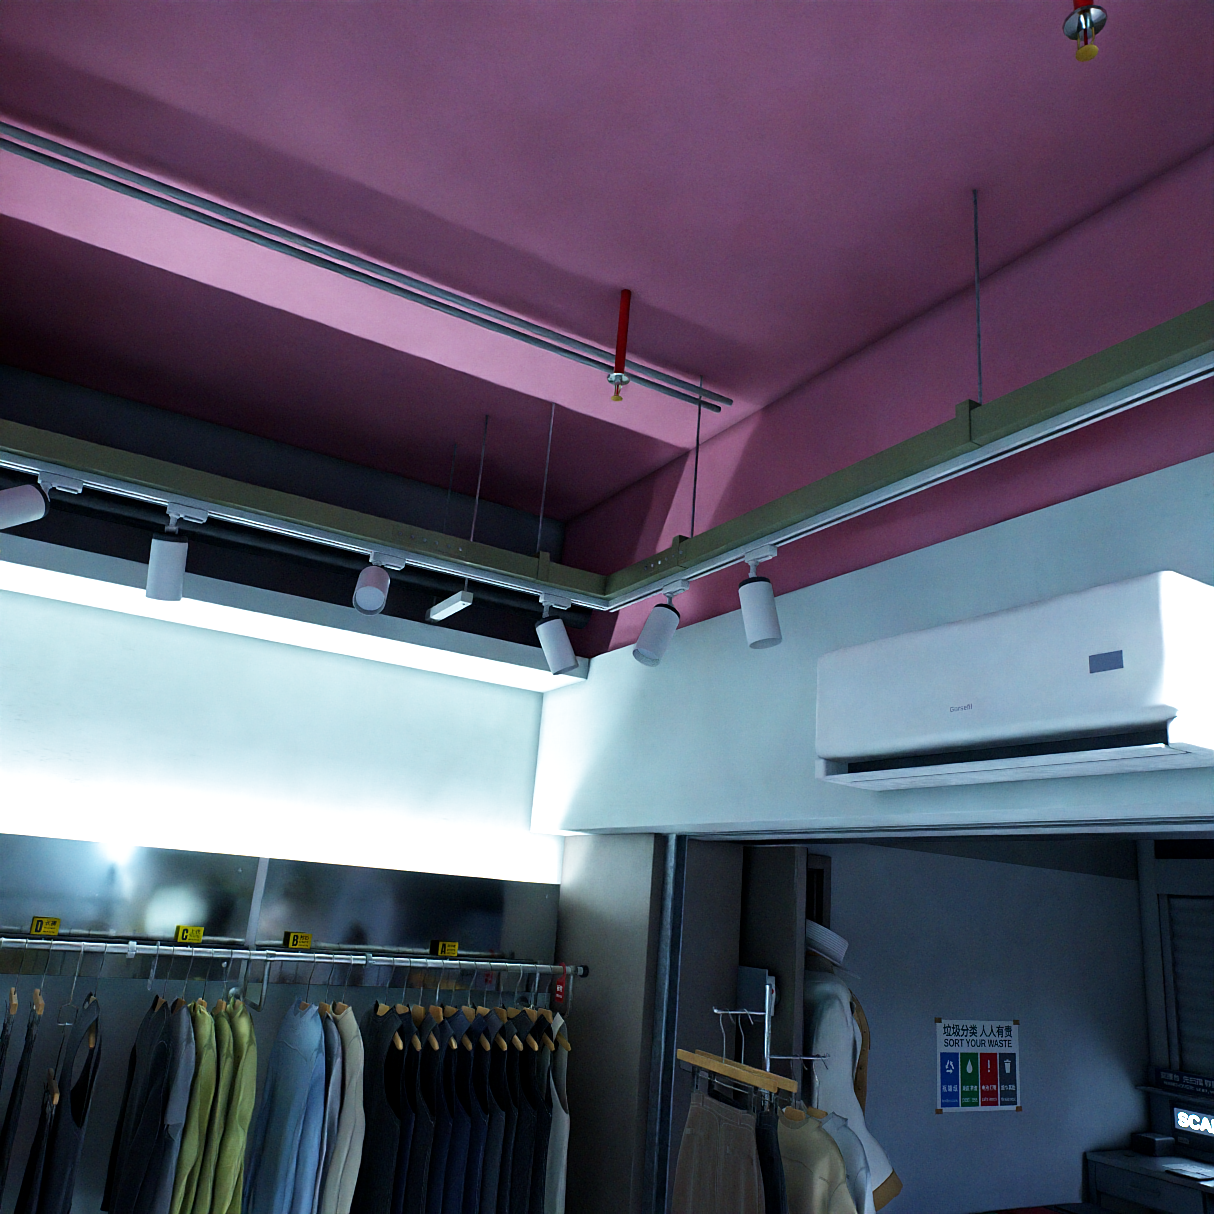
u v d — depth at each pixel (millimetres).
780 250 2400
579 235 2407
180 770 3239
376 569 2744
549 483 3851
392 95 2029
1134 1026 5762
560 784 3673
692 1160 2747
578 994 3549
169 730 3246
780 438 3030
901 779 2125
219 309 2851
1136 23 1735
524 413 3312
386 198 2334
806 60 1865
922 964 5048
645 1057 3168
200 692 3317
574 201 2292
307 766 3443
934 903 5173
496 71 1949
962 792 2113
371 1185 2782
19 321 3003
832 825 2610
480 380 3123
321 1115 2691
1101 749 1653
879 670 2115
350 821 3478
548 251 2476
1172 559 1820
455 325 2832
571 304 2687
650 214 2314
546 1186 3071
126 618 3249
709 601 3175
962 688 1916
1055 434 1849
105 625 3214
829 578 2701
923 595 2326
